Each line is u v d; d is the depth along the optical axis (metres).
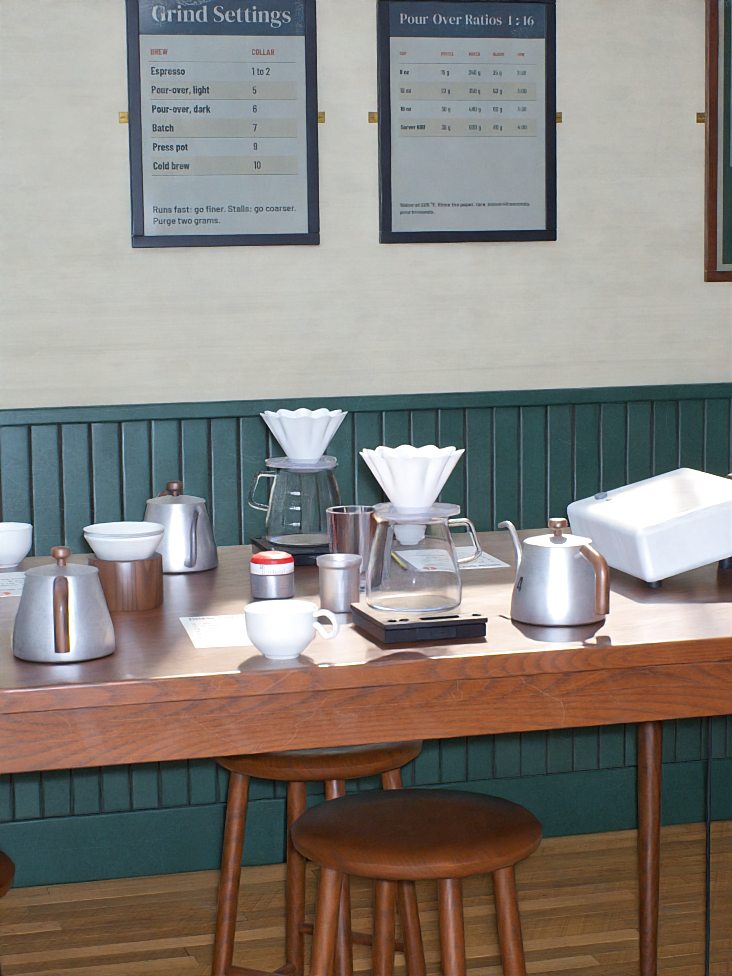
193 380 4.519
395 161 4.565
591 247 4.727
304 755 3.150
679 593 2.946
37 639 2.534
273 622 2.514
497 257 4.670
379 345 4.622
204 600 2.940
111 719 2.492
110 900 4.447
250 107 4.465
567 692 2.646
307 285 4.561
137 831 4.589
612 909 4.347
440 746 4.765
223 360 4.532
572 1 4.644
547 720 2.644
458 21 4.565
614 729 4.874
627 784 4.893
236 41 4.440
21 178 4.369
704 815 4.957
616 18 4.676
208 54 4.427
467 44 4.576
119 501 4.496
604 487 4.793
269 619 2.514
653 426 4.809
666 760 4.920
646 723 3.589
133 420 4.462
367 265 4.592
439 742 4.763
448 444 4.680
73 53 4.366
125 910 4.381
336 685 2.509
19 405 4.426
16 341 4.408
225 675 2.471
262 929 4.255
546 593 2.720
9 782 4.506
